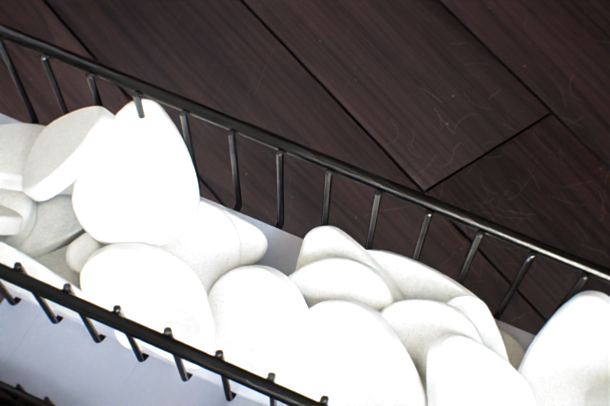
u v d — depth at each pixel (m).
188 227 0.527
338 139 1.006
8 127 0.565
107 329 0.539
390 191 0.478
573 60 1.037
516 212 0.982
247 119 1.013
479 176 0.994
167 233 0.494
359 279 0.501
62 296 0.459
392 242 0.971
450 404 0.465
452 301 0.503
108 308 0.508
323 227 0.524
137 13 1.053
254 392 0.528
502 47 1.042
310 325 0.492
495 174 0.995
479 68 1.033
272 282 0.497
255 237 0.539
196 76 1.029
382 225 0.977
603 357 0.478
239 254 0.528
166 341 0.452
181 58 1.036
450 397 0.465
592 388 0.471
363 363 0.481
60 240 0.533
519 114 1.016
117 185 0.501
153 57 1.036
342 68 1.033
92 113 0.509
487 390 0.477
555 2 1.060
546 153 1.002
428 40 1.044
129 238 0.492
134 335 0.455
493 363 0.478
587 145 1.007
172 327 0.506
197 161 0.998
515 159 1.000
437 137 1.008
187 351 0.451
